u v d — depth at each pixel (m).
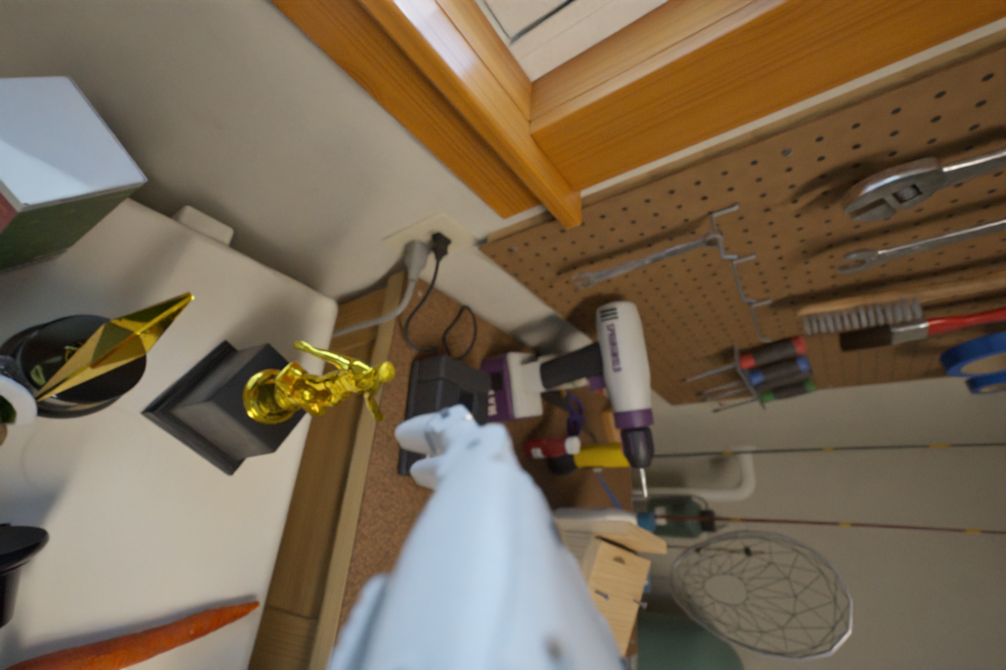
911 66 0.346
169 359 0.417
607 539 0.551
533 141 0.411
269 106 0.415
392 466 0.542
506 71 0.394
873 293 0.547
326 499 0.559
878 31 0.309
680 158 0.442
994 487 1.387
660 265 0.573
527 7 0.381
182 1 0.336
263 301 0.501
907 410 1.128
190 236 0.452
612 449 0.777
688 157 0.436
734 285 0.604
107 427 0.373
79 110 0.254
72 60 0.387
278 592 0.546
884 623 1.413
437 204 0.528
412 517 0.552
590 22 0.382
